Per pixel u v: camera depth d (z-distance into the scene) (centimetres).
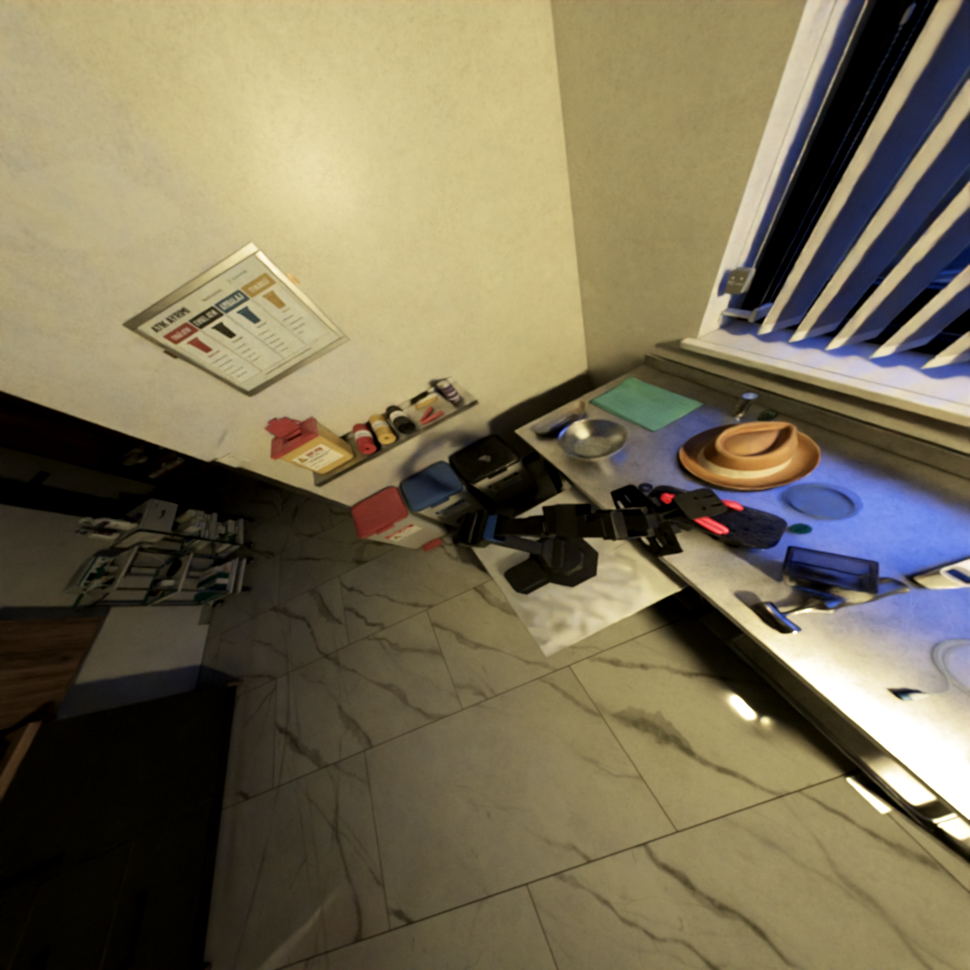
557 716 120.7
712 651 114.9
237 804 146.7
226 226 68.3
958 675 44.2
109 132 53.9
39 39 45.7
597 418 101.8
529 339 124.7
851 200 50.3
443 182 75.3
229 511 334.7
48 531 197.6
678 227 69.9
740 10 42.6
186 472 396.7
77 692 161.0
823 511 62.3
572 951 87.5
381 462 155.6
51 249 62.2
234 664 200.2
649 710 111.7
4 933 91.7
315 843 125.8
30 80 47.9
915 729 42.8
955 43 36.2
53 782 115.0
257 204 67.2
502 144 73.4
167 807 131.8
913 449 60.4
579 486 88.4
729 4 43.0
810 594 55.5
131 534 207.9
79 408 87.5
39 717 133.2
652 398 97.2
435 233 83.4
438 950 96.9
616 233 84.1
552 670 130.7
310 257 78.0
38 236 60.3
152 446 366.0
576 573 82.6
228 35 50.5
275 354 93.9
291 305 84.8
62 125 51.8
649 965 81.8
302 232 73.6
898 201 46.0
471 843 108.5
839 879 79.0
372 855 116.7
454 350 116.2
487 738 125.0
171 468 390.9
